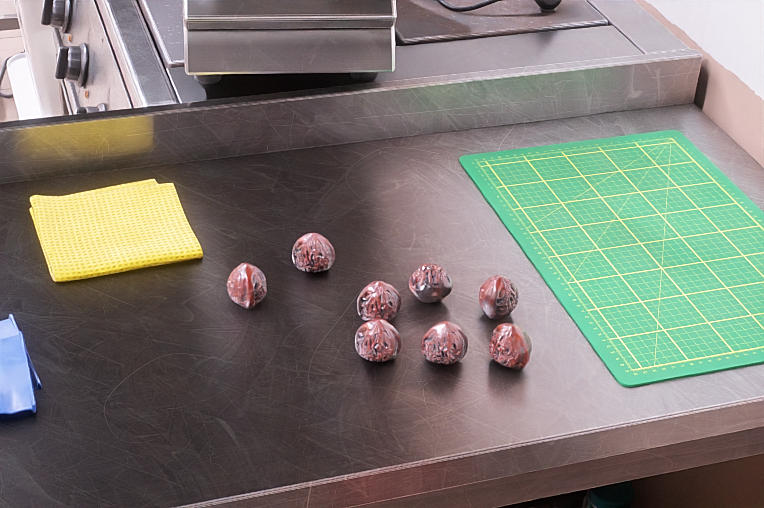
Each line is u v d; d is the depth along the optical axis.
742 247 1.468
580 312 1.353
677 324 1.343
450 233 1.471
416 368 1.270
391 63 1.534
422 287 1.335
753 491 1.792
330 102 1.590
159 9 1.766
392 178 1.565
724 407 1.249
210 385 1.236
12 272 1.372
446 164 1.598
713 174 1.600
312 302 1.352
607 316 1.349
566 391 1.251
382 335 1.253
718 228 1.499
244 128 1.573
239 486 1.127
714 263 1.439
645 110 1.738
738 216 1.522
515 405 1.231
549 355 1.296
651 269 1.424
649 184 1.574
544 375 1.270
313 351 1.285
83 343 1.280
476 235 1.470
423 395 1.237
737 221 1.513
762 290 1.400
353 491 1.157
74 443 1.162
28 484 1.118
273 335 1.303
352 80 1.628
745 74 1.673
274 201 1.510
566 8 1.829
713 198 1.553
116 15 1.754
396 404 1.225
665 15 1.843
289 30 1.516
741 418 1.266
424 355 1.277
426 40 1.731
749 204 1.546
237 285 1.320
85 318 1.313
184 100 1.565
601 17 1.808
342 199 1.520
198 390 1.229
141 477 1.131
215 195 1.516
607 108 1.723
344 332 1.312
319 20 1.498
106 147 1.531
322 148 1.617
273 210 1.494
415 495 1.223
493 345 1.264
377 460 1.161
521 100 1.674
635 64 1.698
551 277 1.403
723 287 1.402
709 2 1.731
